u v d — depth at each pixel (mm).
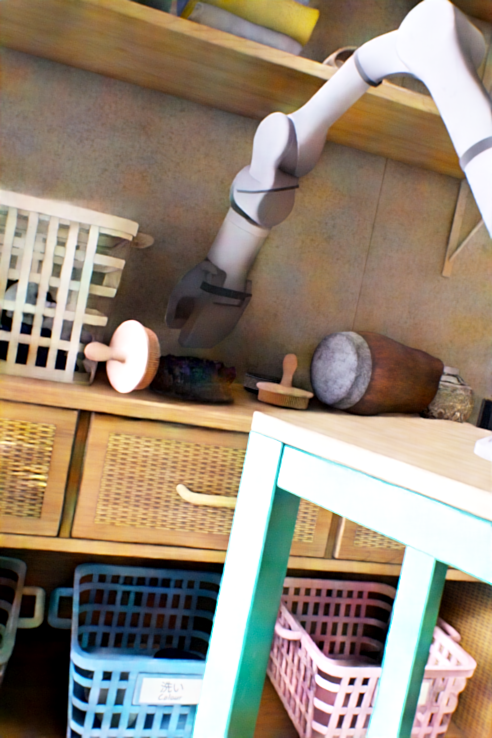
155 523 712
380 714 750
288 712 947
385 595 1185
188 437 713
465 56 590
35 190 947
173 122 990
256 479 509
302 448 477
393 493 415
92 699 752
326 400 896
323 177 1067
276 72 816
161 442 703
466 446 552
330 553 787
